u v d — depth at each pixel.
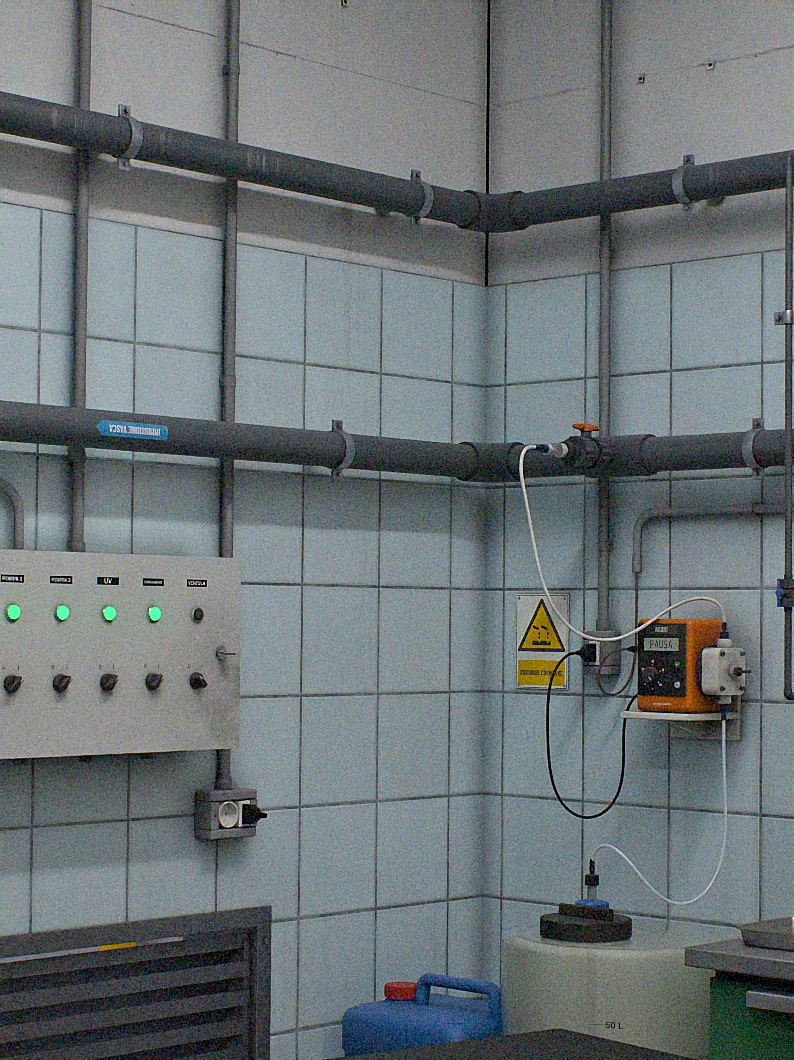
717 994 3.444
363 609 4.169
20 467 3.602
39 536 3.627
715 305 4.060
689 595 4.078
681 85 4.133
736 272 4.030
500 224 4.274
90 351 3.711
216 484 3.908
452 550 4.352
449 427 4.352
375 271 4.210
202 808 3.842
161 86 3.840
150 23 3.825
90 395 3.709
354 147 4.182
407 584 4.257
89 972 3.765
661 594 4.121
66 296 3.676
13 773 3.580
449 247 4.369
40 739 3.457
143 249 3.798
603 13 4.225
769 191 3.992
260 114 4.008
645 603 4.145
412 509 4.271
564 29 4.330
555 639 4.284
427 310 4.312
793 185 3.848
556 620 4.284
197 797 3.851
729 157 4.054
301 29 4.086
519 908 4.328
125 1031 3.833
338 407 4.131
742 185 3.898
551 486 4.309
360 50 4.197
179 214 3.864
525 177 4.386
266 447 3.840
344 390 4.143
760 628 3.969
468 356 4.396
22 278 3.612
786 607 3.730
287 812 4.017
